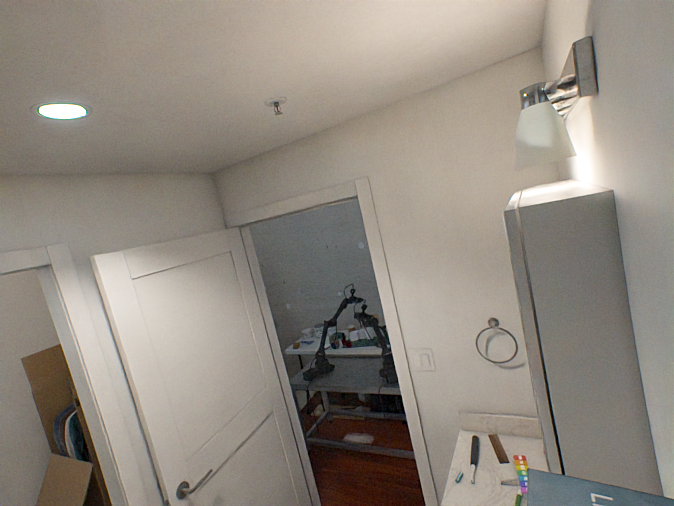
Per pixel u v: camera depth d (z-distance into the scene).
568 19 0.637
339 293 3.823
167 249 1.661
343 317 3.866
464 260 1.543
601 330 0.519
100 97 0.872
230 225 2.141
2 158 1.142
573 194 0.532
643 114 0.323
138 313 1.487
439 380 1.720
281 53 0.860
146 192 1.756
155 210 1.784
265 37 0.772
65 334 1.433
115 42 0.673
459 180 1.483
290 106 1.266
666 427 0.433
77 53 0.684
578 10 0.543
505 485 1.332
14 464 2.655
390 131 1.577
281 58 0.885
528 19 1.014
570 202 0.504
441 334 1.665
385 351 2.794
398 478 2.599
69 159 1.283
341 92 1.245
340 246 3.695
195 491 1.600
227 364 1.890
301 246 3.931
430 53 1.081
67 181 1.468
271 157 1.911
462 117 1.427
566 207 0.507
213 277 1.898
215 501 1.694
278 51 0.846
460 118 1.431
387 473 2.671
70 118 0.944
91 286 1.488
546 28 1.007
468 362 1.632
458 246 1.543
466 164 1.457
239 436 1.878
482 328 1.568
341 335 3.638
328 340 3.653
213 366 1.804
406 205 1.614
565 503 0.320
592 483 0.334
